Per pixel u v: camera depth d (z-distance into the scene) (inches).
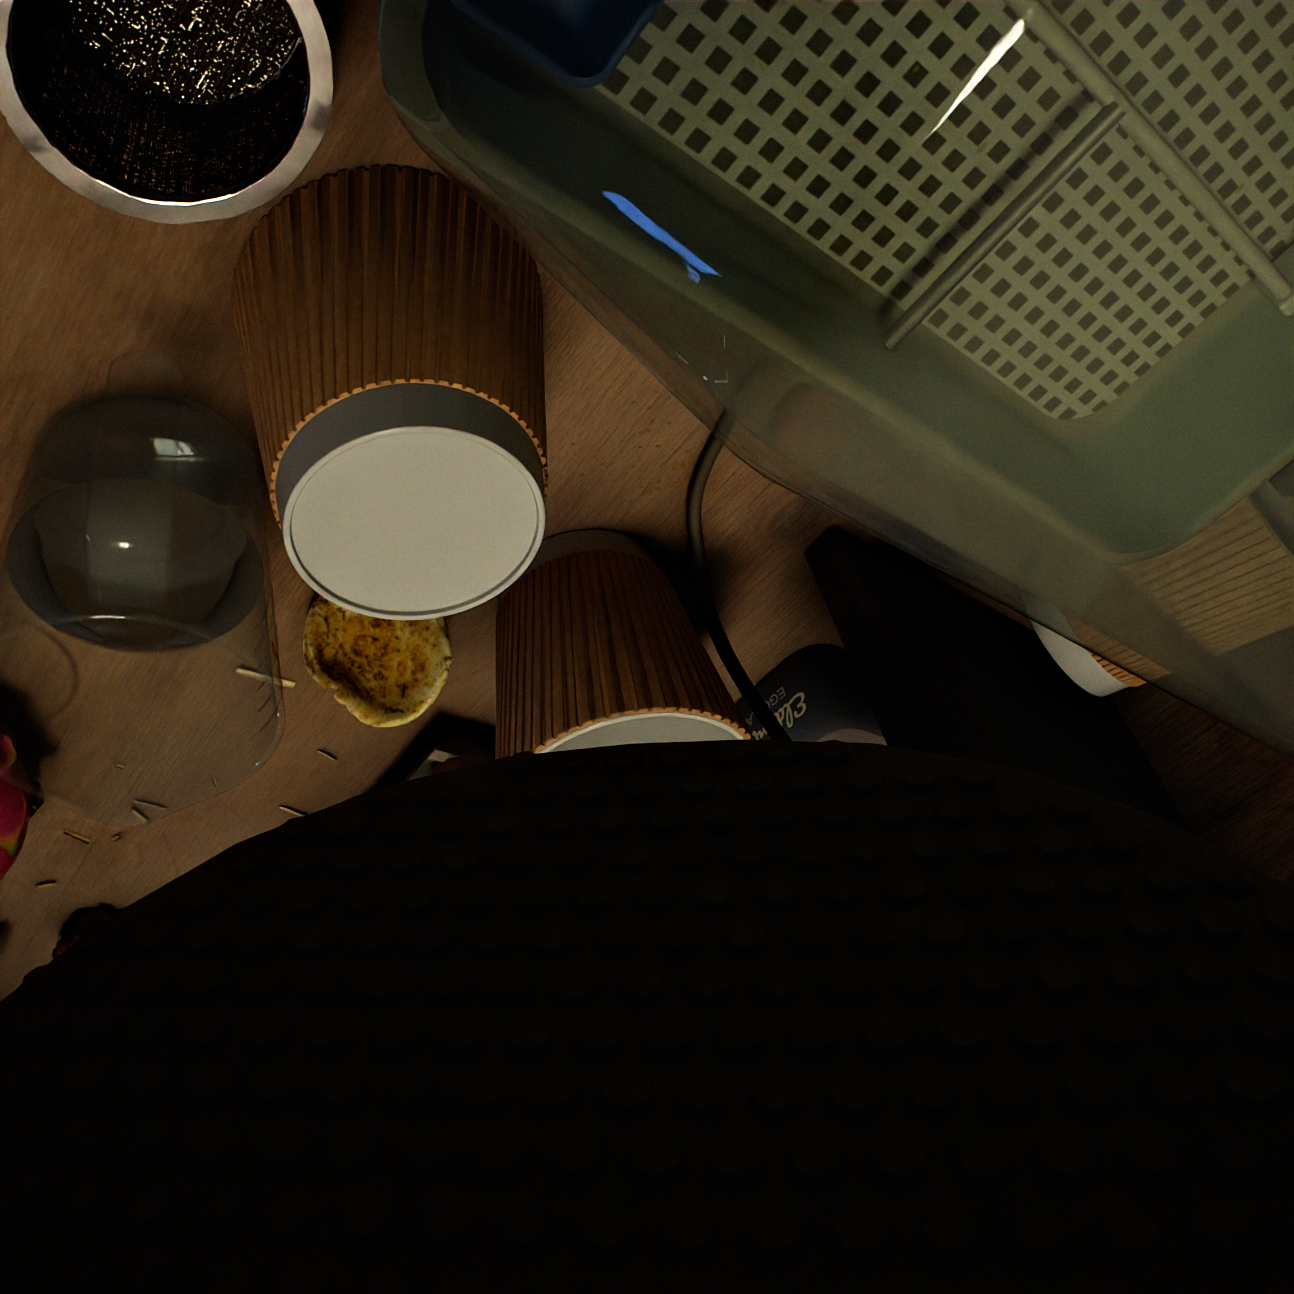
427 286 12.58
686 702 16.08
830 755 3.53
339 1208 2.31
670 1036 2.60
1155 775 23.16
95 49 11.78
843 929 2.89
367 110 13.09
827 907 2.96
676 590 20.57
